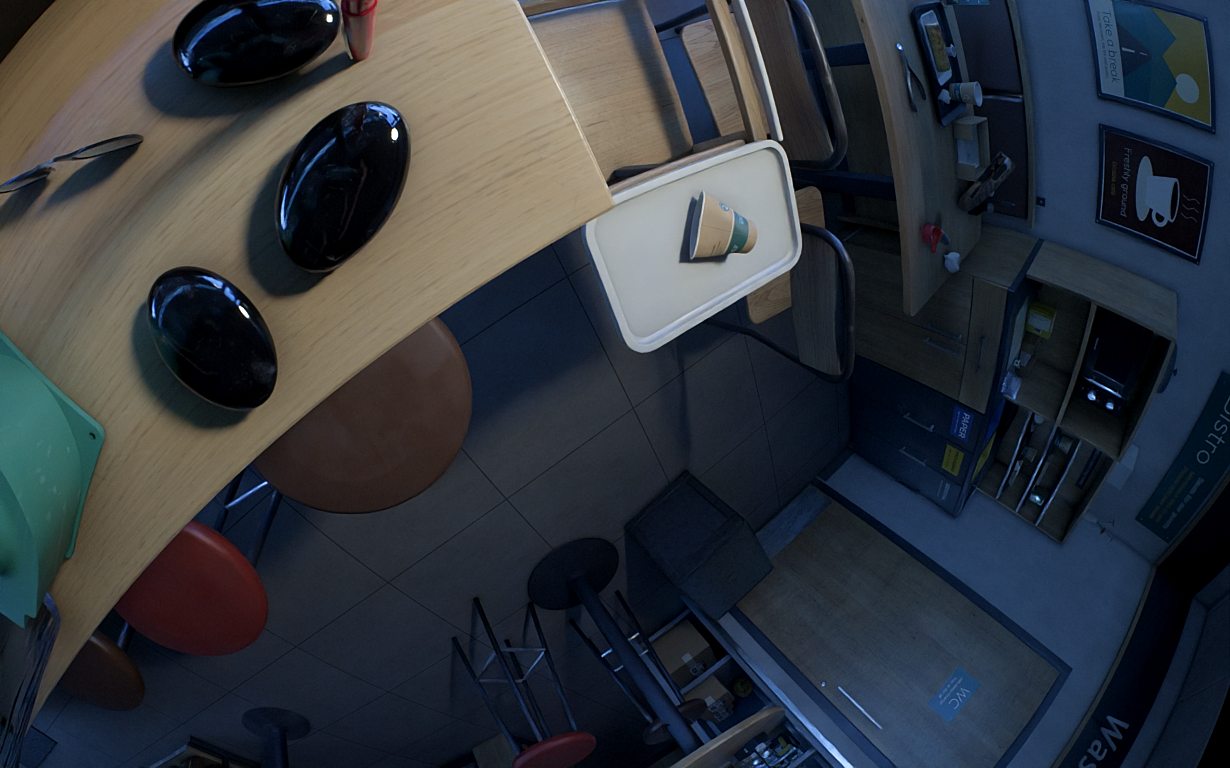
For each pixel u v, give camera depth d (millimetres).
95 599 165
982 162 965
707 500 1874
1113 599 1144
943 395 1730
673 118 726
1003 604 1570
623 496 1923
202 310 147
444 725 2142
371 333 218
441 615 1741
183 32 83
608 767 3807
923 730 1375
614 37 603
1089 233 969
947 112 834
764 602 2283
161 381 164
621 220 564
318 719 1675
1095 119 659
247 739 1502
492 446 1512
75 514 140
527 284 1322
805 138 668
